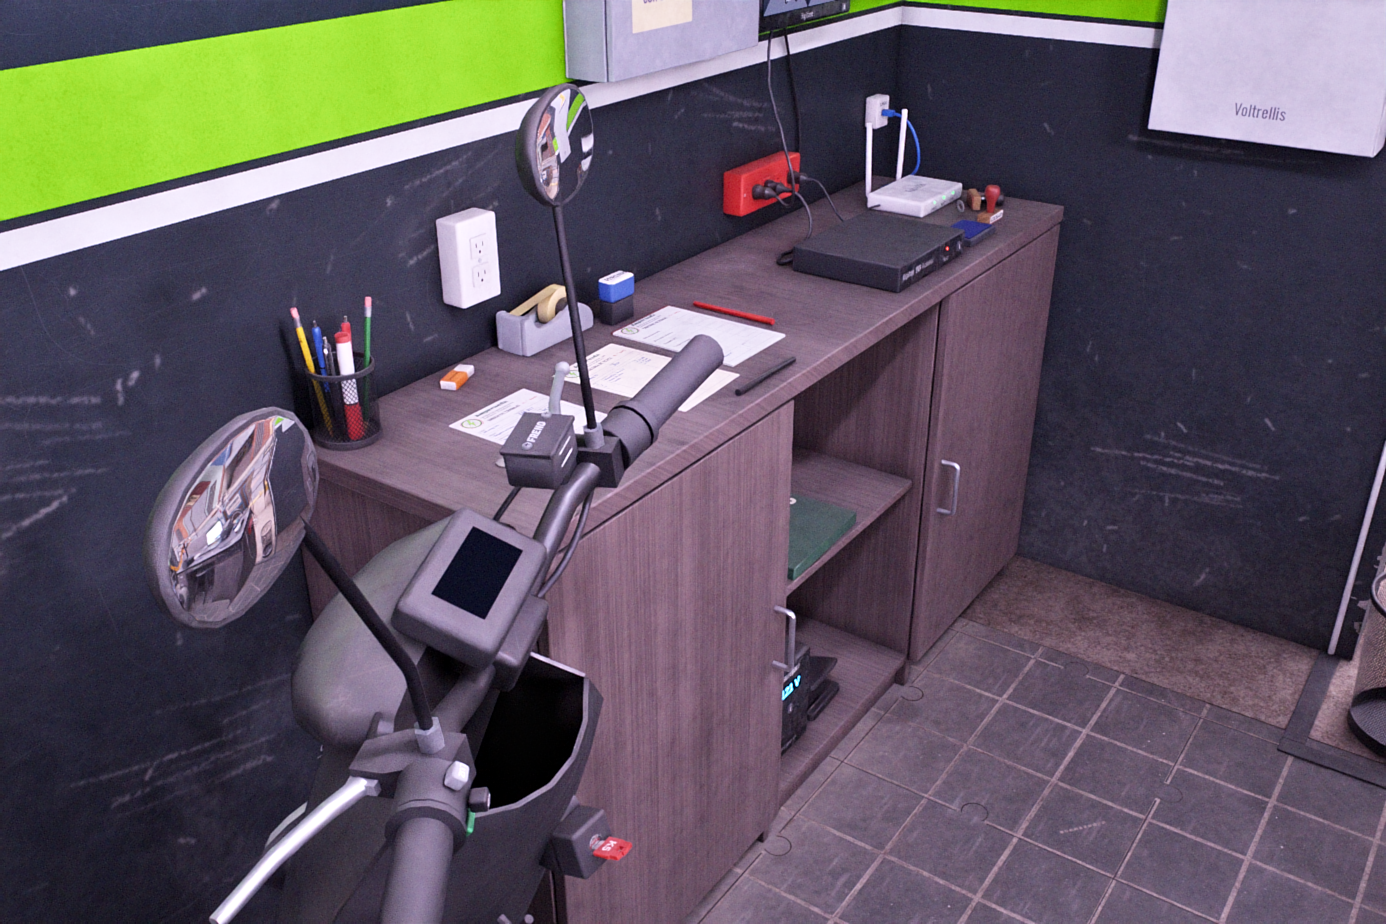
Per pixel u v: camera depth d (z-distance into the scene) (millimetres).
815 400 2376
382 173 1595
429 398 1684
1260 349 2467
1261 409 2510
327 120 1504
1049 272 2530
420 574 866
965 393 2316
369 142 1565
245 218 1446
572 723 1159
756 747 1963
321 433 1583
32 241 1250
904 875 2073
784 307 1992
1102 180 2519
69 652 1404
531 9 1736
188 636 1533
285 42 1429
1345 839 2147
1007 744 2363
